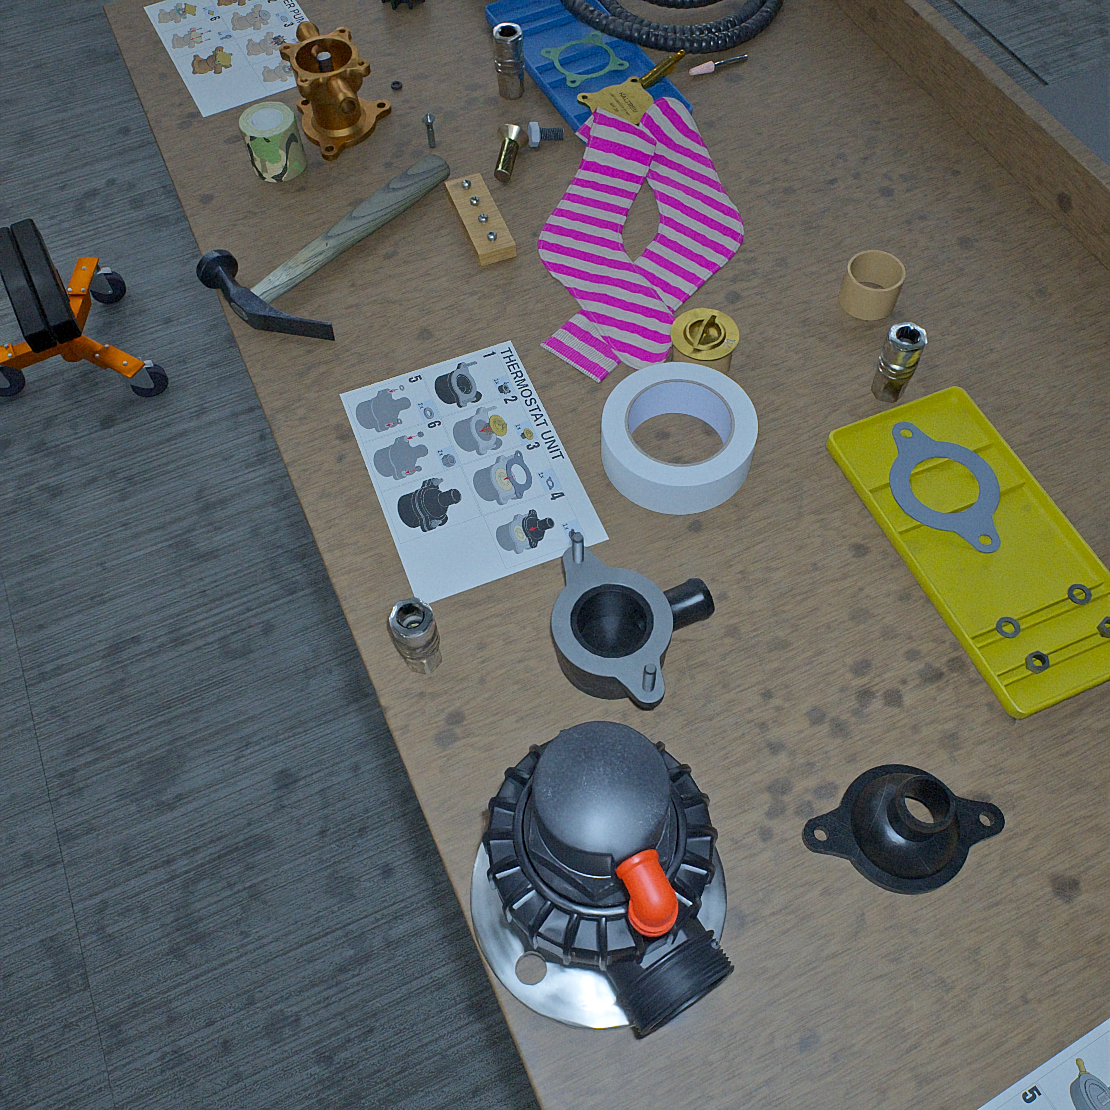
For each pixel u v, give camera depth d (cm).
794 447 80.8
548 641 72.9
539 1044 59.9
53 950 149.6
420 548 77.0
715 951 53.2
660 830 46.0
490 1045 141.8
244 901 152.3
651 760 46.0
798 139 98.9
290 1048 142.2
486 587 75.2
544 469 80.3
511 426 82.4
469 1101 138.4
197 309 212.4
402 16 110.5
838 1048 59.4
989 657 71.0
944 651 71.7
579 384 84.5
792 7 109.5
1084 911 62.8
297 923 150.6
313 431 82.8
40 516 187.7
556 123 101.0
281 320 86.3
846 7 108.0
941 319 87.0
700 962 52.0
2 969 148.4
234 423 197.2
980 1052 59.1
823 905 63.4
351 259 92.4
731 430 77.0
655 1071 59.1
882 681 70.7
